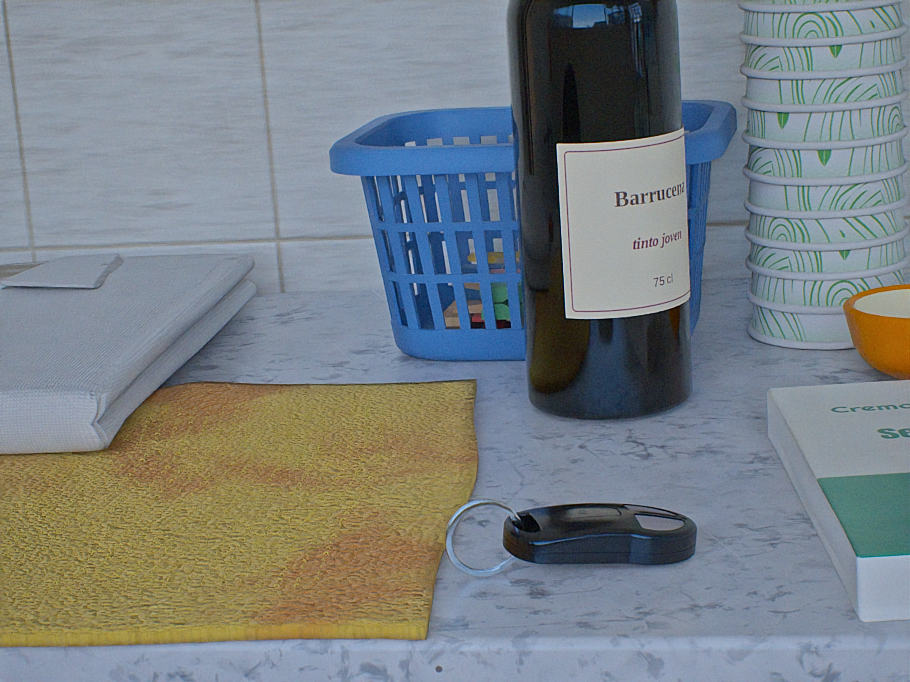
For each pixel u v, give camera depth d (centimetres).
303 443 85.2
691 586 67.4
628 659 63.5
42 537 75.6
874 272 95.0
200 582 69.8
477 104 112.4
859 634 62.5
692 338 99.7
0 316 99.4
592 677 63.8
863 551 63.4
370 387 92.9
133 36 114.4
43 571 71.9
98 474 82.9
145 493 80.0
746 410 87.0
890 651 62.1
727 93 110.2
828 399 80.1
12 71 116.0
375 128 101.6
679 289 86.1
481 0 110.9
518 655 64.0
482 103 112.3
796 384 90.4
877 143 93.7
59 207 117.6
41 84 115.9
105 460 84.8
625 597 66.9
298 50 113.1
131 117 115.6
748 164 97.5
